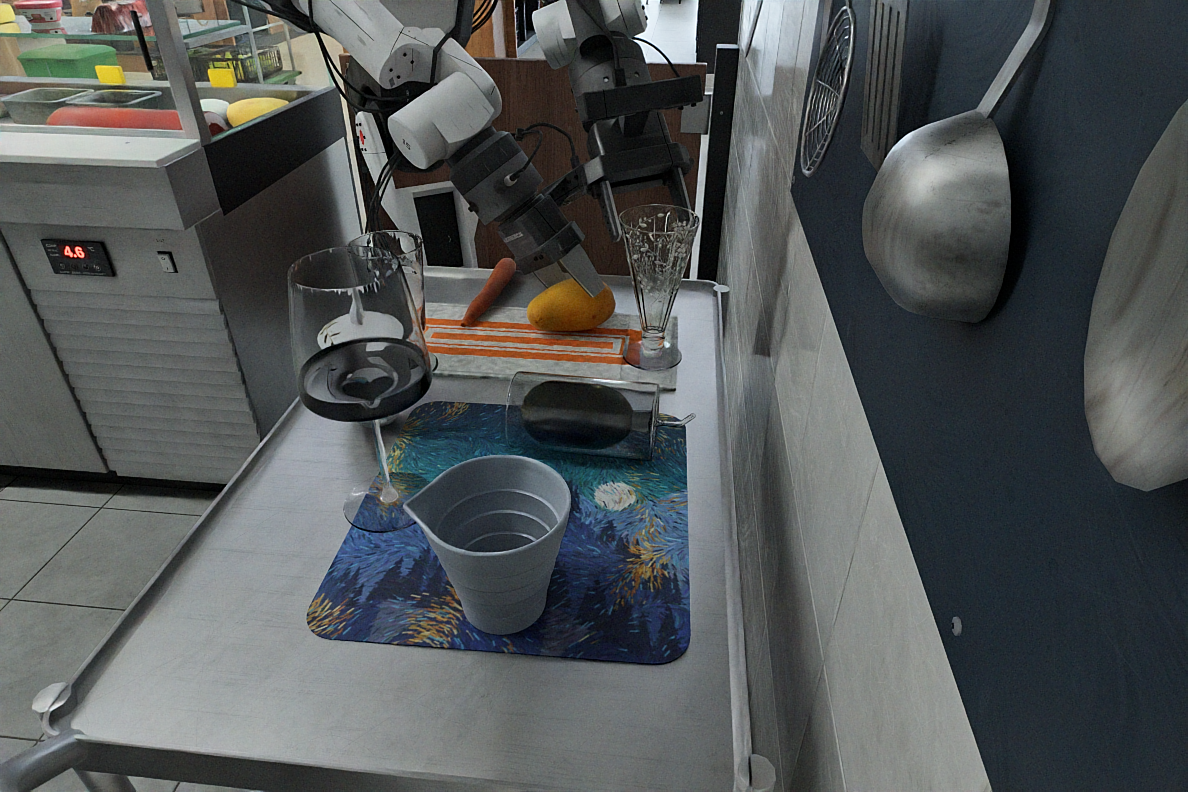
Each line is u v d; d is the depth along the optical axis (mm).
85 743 464
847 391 533
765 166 1114
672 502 666
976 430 301
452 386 826
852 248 527
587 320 894
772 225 993
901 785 373
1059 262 246
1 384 1717
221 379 1649
